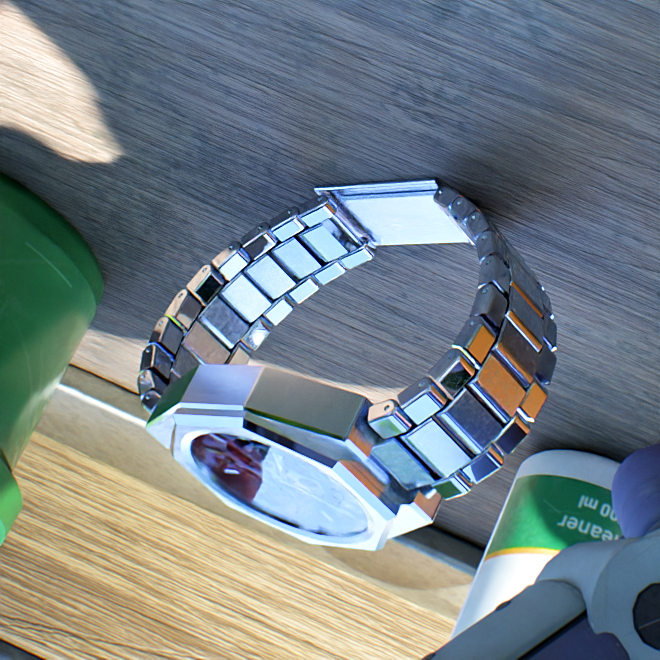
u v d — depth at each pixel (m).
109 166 0.397
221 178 0.382
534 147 0.327
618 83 0.302
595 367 0.382
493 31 0.304
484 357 0.312
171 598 0.507
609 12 0.288
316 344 0.427
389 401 0.309
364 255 0.372
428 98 0.328
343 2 0.315
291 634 0.506
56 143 0.399
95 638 0.500
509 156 0.332
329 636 0.507
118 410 0.492
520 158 0.331
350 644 0.507
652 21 0.286
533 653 0.217
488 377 0.312
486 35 0.306
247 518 0.514
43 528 0.513
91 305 0.437
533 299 0.326
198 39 0.343
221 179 0.382
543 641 0.218
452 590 0.495
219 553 0.515
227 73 0.348
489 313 0.313
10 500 0.407
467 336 0.310
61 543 0.512
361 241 0.372
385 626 0.510
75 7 0.351
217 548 0.516
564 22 0.295
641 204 0.327
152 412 0.341
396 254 0.378
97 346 0.481
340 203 0.368
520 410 0.320
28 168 0.414
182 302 0.365
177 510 0.520
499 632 0.219
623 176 0.323
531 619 0.220
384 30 0.317
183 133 0.373
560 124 0.318
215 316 0.370
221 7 0.331
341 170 0.360
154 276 0.433
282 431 0.313
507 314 0.317
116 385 0.495
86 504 0.518
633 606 0.222
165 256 0.422
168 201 0.399
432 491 0.322
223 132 0.366
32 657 0.497
